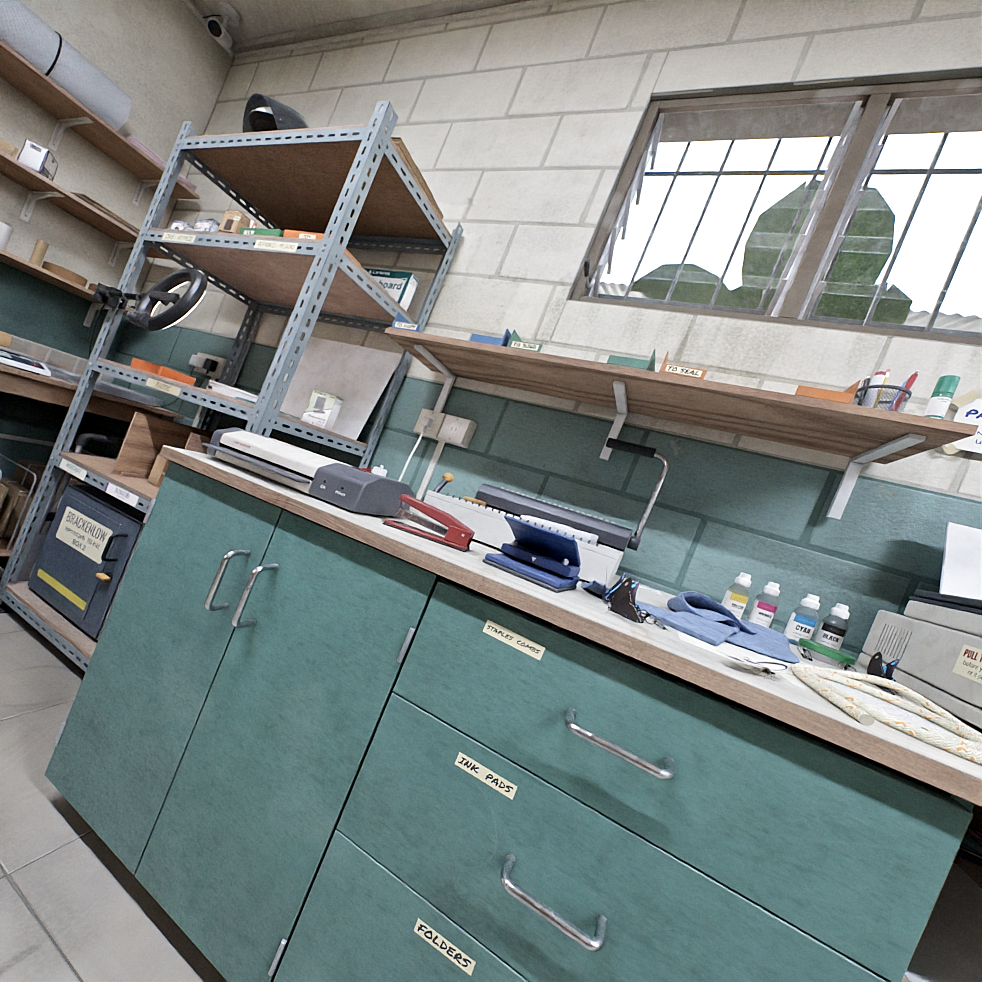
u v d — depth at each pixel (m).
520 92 1.311
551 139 1.250
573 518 0.932
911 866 0.331
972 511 0.803
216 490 0.673
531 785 0.441
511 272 1.234
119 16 1.565
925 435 0.670
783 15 1.056
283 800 0.548
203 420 1.563
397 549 0.518
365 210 1.262
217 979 0.591
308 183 1.219
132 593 0.712
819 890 0.349
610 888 0.402
